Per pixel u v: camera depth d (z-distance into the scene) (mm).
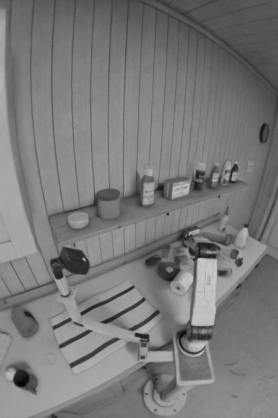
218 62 1004
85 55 577
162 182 1176
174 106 973
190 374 532
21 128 574
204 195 1139
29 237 482
